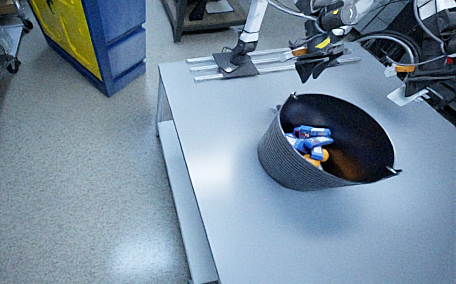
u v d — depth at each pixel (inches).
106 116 73.17
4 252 50.96
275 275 24.10
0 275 48.46
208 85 40.51
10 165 63.33
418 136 34.07
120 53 67.40
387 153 23.48
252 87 40.17
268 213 27.76
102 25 55.14
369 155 25.21
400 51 66.32
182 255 50.43
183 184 50.68
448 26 25.70
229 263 24.75
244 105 37.77
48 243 51.96
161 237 52.56
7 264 49.61
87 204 57.01
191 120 36.03
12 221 54.76
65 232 53.28
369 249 25.46
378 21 85.16
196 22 89.34
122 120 72.20
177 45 94.66
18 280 47.93
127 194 58.43
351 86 40.18
